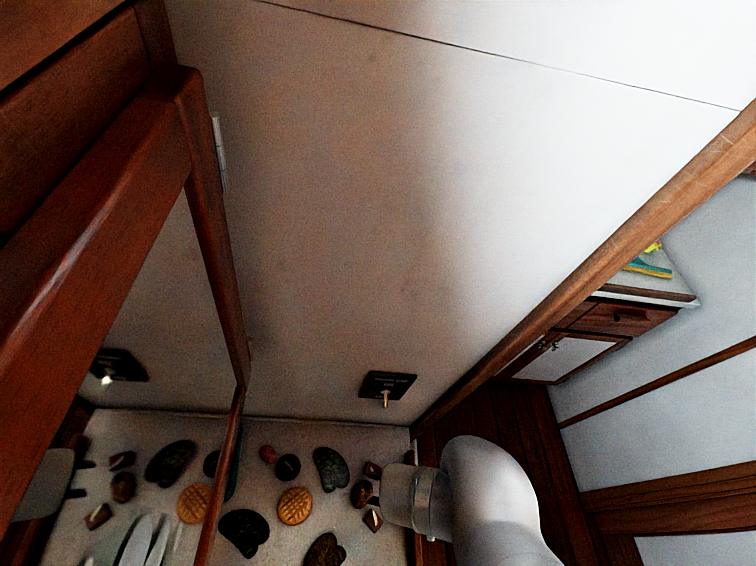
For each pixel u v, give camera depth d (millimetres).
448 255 313
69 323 96
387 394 555
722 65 188
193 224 195
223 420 337
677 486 1168
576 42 180
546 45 182
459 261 320
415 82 197
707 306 1149
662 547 1236
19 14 90
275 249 309
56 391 95
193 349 221
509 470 337
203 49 184
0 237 96
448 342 445
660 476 1235
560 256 313
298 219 281
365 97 204
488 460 350
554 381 1712
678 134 220
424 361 490
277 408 660
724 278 1111
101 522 136
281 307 383
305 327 417
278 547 585
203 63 190
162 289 165
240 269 331
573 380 1680
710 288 1146
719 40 179
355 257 317
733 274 1088
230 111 211
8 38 88
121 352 135
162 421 184
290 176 248
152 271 152
